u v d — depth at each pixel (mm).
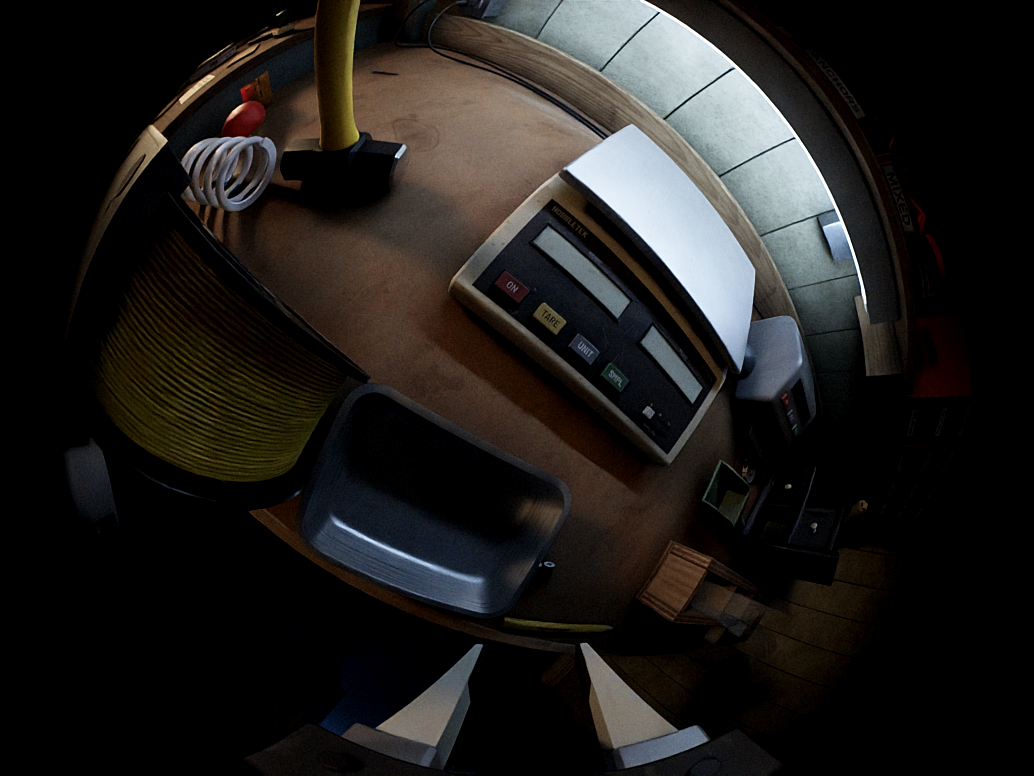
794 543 275
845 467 510
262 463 76
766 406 305
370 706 814
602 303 217
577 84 245
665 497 306
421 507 212
